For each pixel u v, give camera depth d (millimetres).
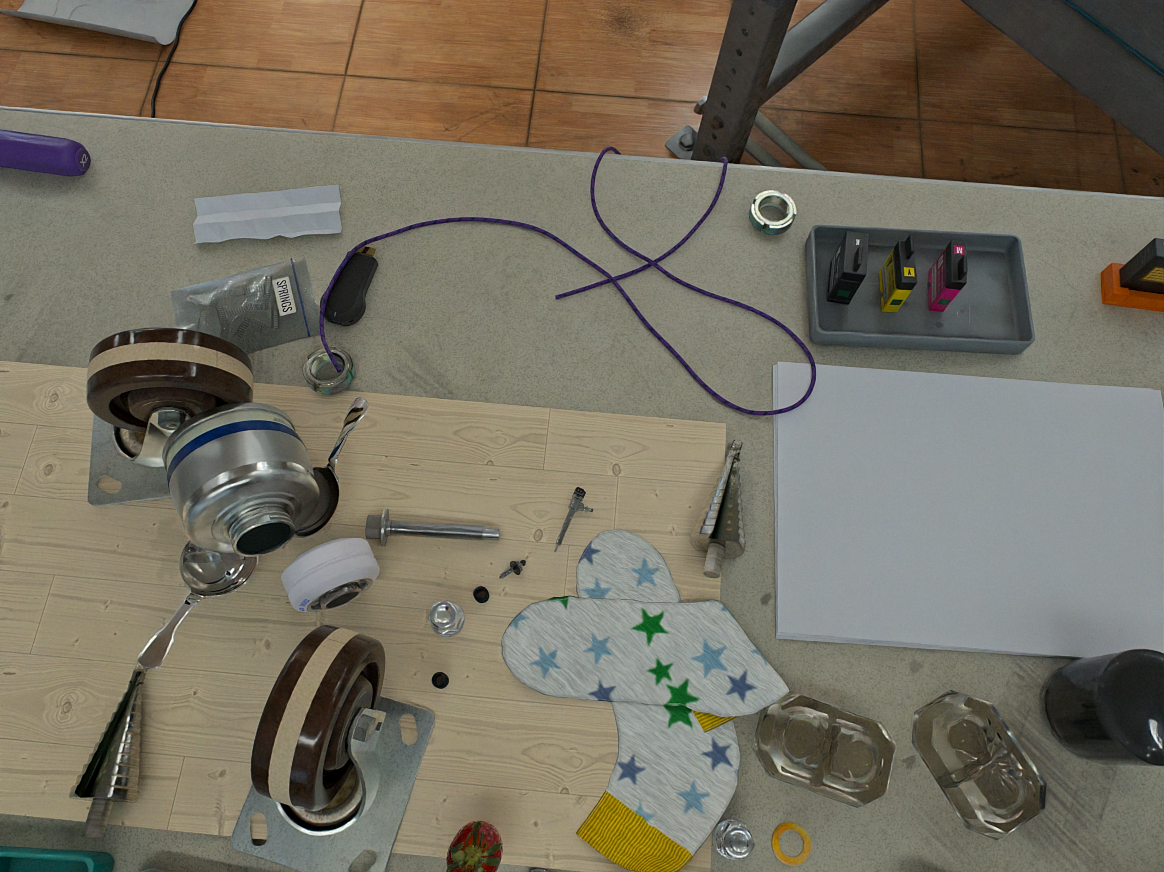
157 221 712
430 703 575
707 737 567
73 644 587
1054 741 573
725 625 582
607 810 551
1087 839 552
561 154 738
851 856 548
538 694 578
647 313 684
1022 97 1771
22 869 538
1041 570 609
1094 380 666
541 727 570
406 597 600
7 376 658
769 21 1272
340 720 470
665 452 639
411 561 609
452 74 1782
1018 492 630
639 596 599
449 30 1824
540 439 642
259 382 661
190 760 562
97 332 675
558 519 621
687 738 566
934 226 715
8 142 705
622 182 728
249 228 705
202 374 532
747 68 1376
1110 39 954
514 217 715
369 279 685
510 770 561
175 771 559
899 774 565
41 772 559
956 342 656
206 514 533
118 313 681
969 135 1736
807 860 547
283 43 1809
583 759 564
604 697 574
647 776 558
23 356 668
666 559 611
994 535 618
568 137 1728
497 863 509
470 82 1775
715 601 592
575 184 727
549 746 566
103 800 532
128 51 1799
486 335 677
